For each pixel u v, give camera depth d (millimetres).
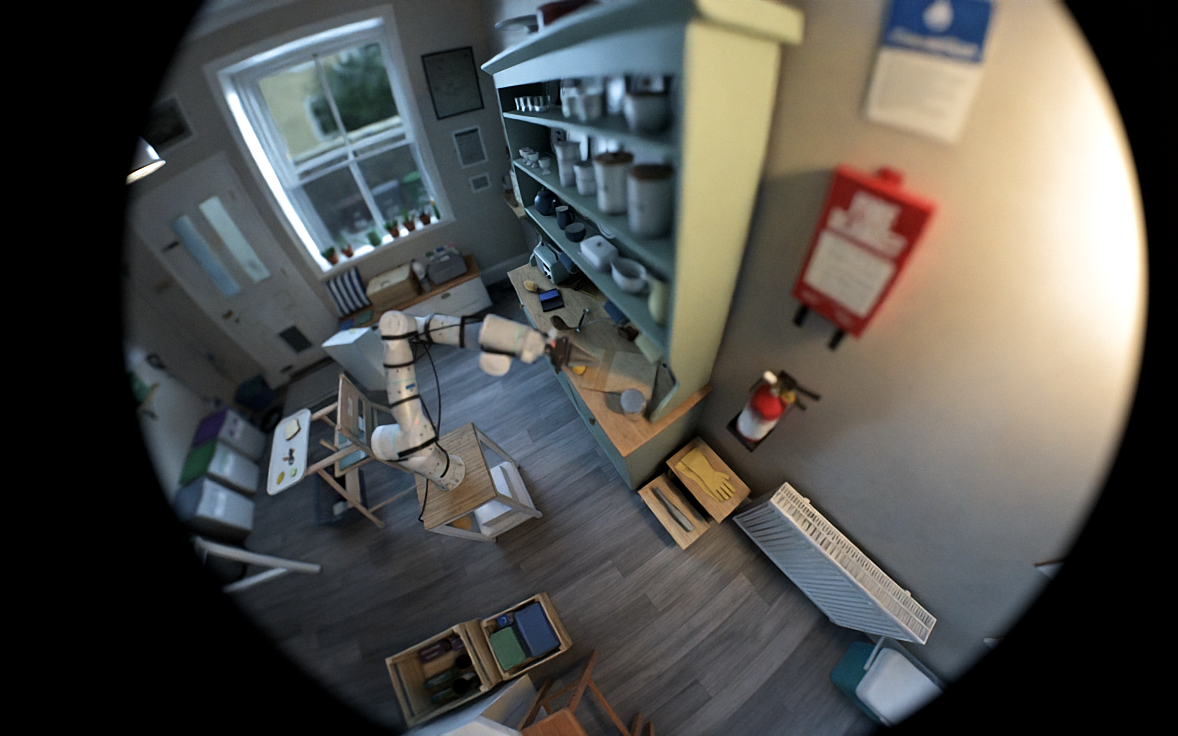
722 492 1107
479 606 956
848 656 647
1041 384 231
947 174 298
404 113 1920
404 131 2014
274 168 1374
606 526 1343
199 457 805
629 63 425
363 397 1236
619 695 673
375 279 2110
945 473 404
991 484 311
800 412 767
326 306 1999
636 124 557
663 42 350
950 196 305
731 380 1016
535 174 1147
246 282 1415
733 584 1060
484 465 1025
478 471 1002
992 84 197
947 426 393
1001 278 270
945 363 380
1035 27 123
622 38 408
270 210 1384
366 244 2077
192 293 1079
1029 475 244
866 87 344
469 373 2159
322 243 1886
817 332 629
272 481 735
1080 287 170
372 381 1888
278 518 1014
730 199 554
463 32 1684
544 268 1638
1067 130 141
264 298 1564
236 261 1312
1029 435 249
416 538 1180
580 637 888
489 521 1164
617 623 946
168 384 835
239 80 946
